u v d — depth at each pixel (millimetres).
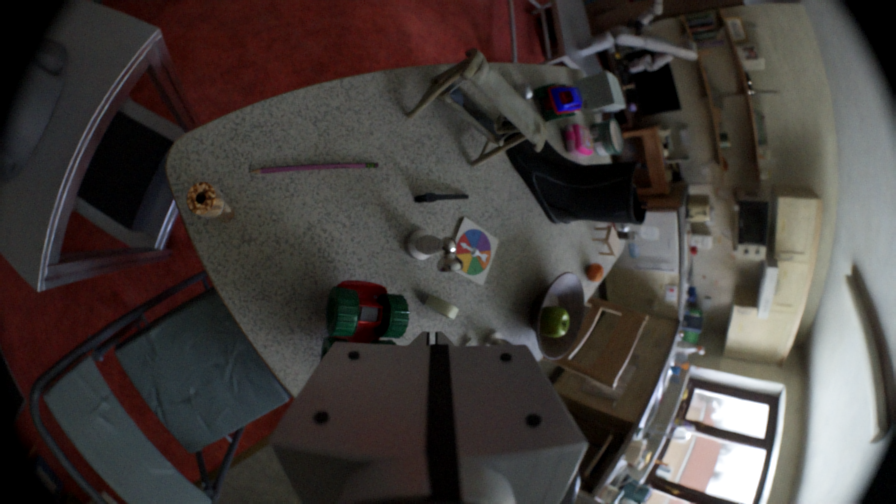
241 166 279
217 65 647
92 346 188
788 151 903
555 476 78
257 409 512
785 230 1015
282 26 765
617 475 1250
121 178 379
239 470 783
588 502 938
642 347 1839
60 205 100
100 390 169
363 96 367
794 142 825
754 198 1165
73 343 331
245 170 283
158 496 173
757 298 1393
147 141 418
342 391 104
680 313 1807
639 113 1766
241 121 268
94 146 141
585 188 518
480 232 523
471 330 536
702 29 909
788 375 1100
